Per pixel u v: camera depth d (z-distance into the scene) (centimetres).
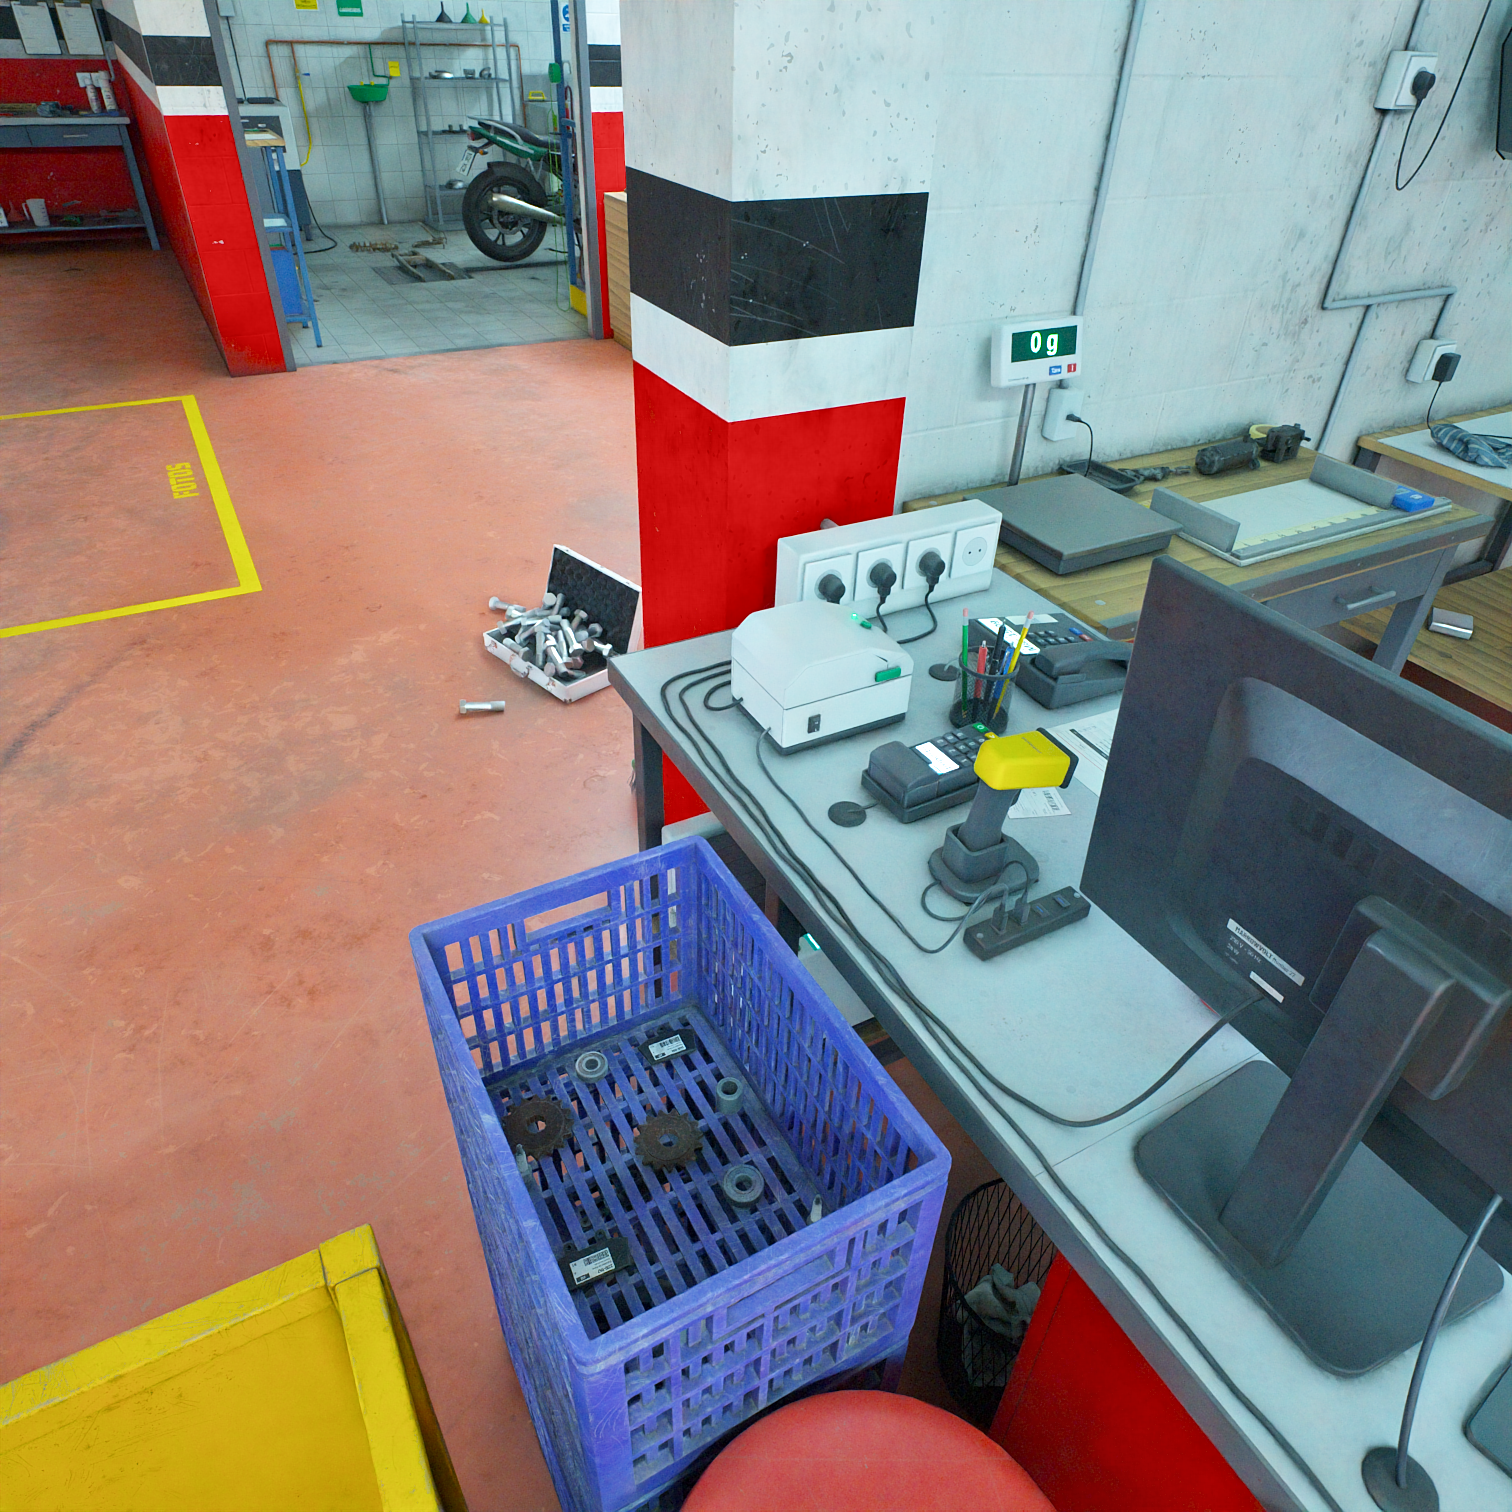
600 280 608.6
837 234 151.4
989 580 179.3
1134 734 89.0
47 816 257.8
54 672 310.6
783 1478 93.3
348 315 650.9
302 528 397.8
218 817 259.7
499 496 429.2
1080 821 129.8
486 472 449.9
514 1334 132.7
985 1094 96.1
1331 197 230.2
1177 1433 87.6
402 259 751.2
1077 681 149.0
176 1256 170.5
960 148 180.9
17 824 255.0
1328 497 223.1
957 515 170.9
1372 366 269.3
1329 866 72.6
